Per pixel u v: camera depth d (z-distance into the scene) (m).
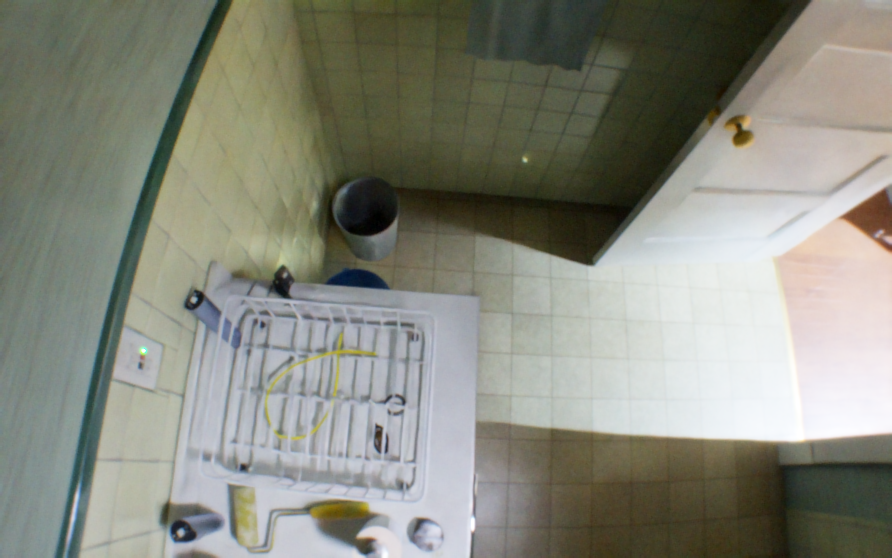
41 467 0.425
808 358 1.809
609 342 1.804
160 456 0.674
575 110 1.490
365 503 0.764
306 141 1.453
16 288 0.393
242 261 1.013
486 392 1.716
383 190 1.748
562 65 1.215
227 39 0.812
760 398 1.739
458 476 0.807
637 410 1.711
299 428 0.823
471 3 1.142
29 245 0.408
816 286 1.938
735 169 1.266
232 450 0.799
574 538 1.534
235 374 0.828
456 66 1.354
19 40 0.367
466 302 0.925
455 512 0.784
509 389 1.723
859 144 1.117
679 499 1.590
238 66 0.881
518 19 1.085
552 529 1.545
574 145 1.660
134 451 0.599
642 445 1.663
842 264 1.990
